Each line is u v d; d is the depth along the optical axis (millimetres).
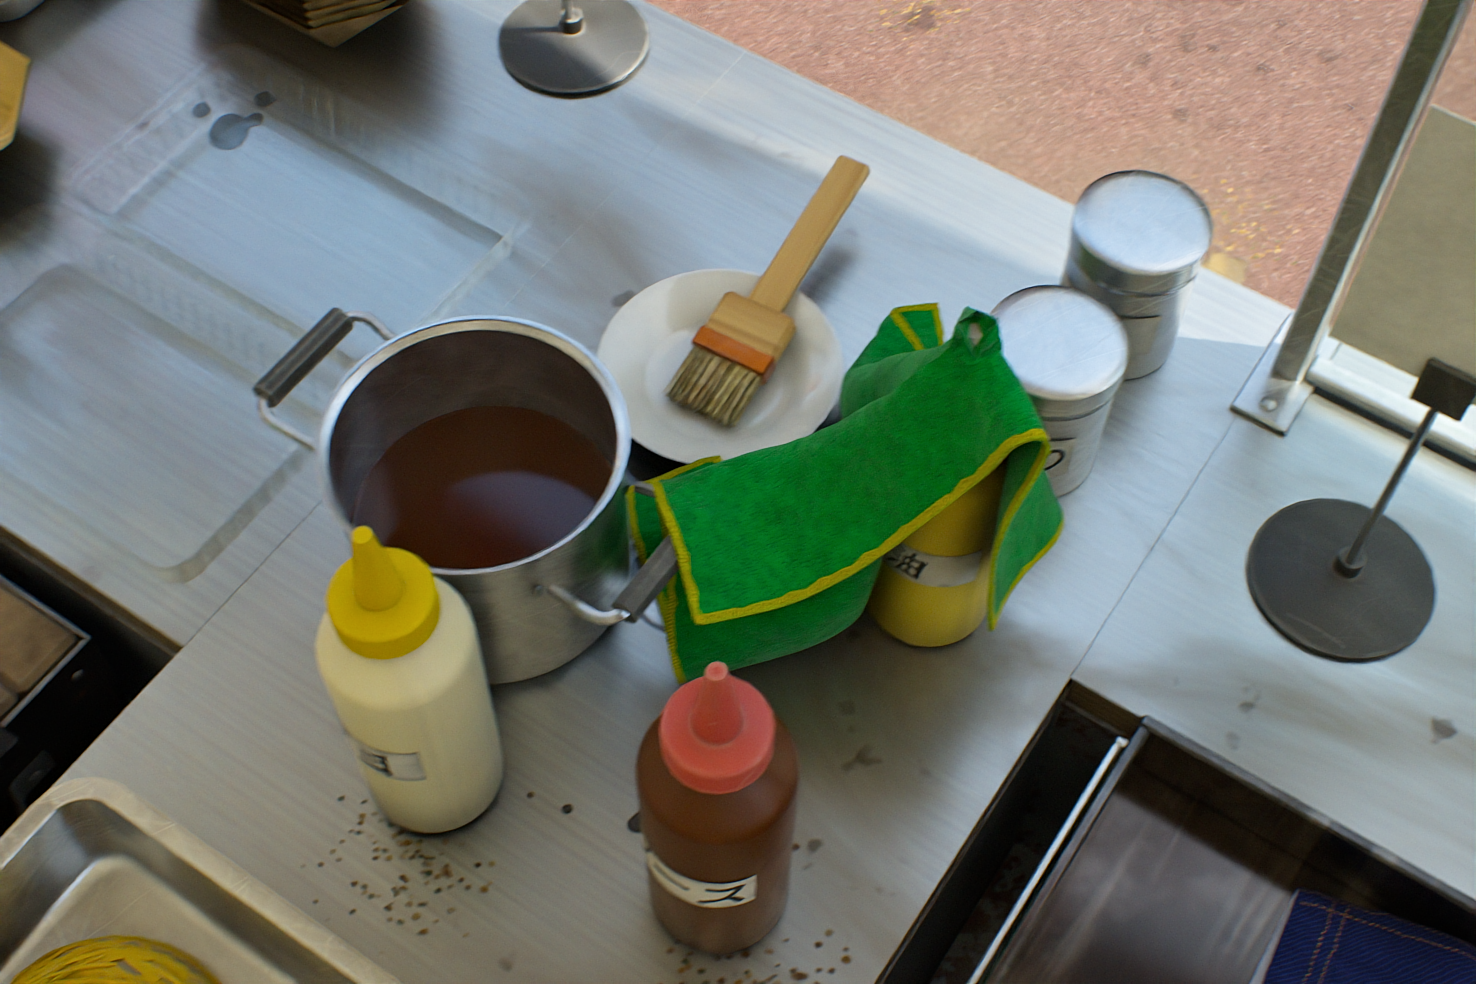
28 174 984
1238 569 854
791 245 921
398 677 671
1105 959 752
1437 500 875
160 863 750
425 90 1020
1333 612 832
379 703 673
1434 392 726
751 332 898
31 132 1001
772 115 1011
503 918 760
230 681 819
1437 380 720
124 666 933
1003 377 677
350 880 769
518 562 726
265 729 806
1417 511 872
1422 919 754
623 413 766
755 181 984
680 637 797
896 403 703
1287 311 937
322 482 749
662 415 891
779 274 914
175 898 760
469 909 762
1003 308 829
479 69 1029
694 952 753
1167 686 820
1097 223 856
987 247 960
